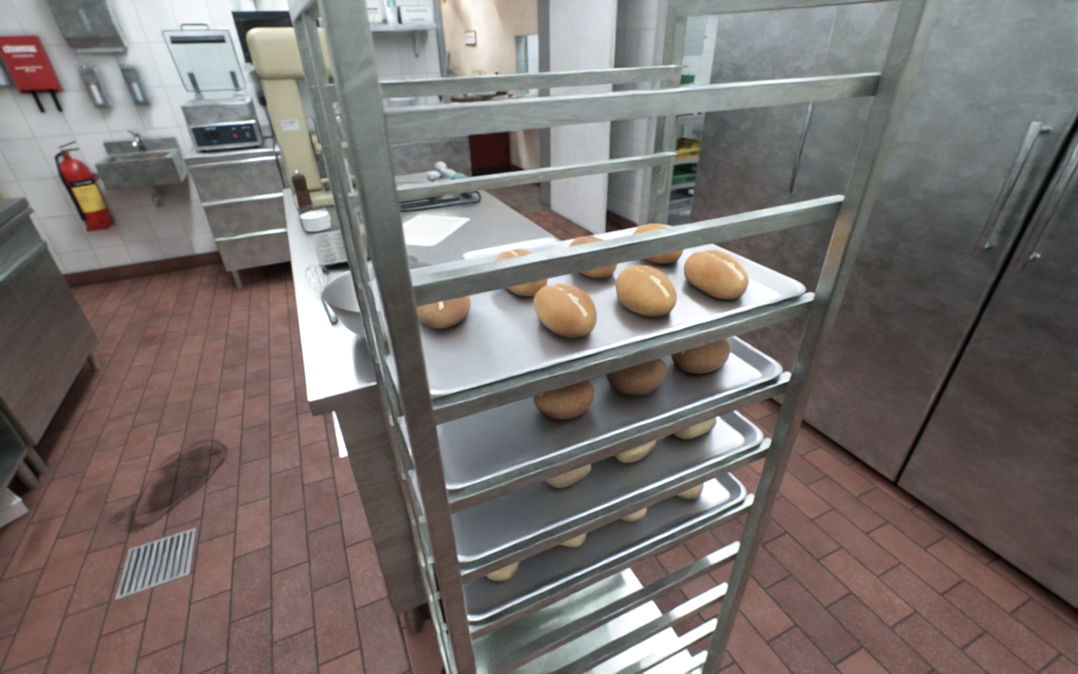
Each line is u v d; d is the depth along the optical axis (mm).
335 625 1461
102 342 2926
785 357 2125
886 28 1488
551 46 4210
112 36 3034
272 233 3390
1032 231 1251
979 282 1428
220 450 2112
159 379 2581
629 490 729
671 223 4526
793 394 714
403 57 3842
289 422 2258
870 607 1467
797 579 1548
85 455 2107
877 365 1763
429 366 555
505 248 1510
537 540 652
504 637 1272
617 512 693
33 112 3138
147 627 1470
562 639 798
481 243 1594
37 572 1636
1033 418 1389
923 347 1609
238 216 3281
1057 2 1159
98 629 1469
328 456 2064
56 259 3529
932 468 1675
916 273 1575
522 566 774
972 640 1380
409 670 1351
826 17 1753
